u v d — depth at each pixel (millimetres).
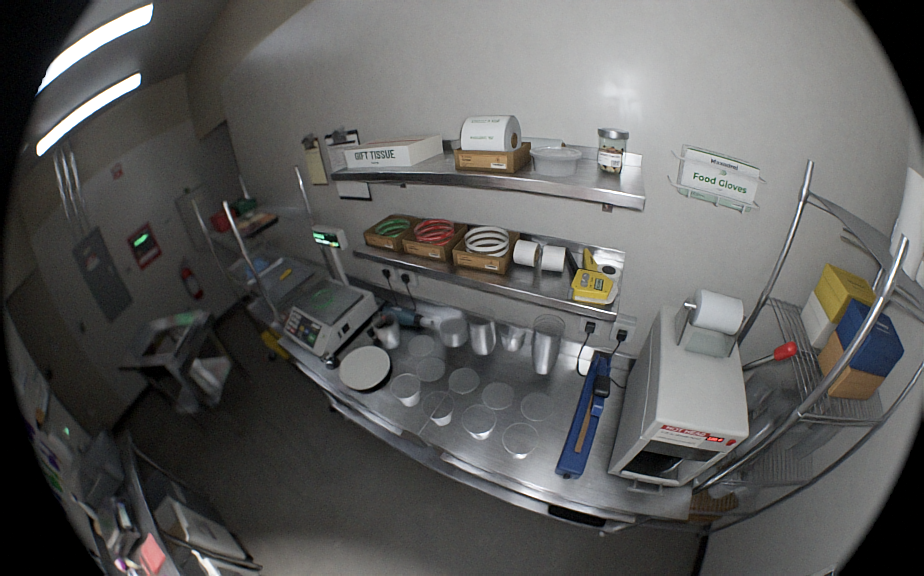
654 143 608
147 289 1789
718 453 459
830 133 261
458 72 735
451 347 1247
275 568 843
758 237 559
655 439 530
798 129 337
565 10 503
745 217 560
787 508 367
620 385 995
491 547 1113
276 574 808
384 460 1584
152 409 1596
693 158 521
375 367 1143
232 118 1422
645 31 447
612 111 617
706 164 503
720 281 693
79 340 868
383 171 754
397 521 1251
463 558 1066
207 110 1570
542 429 900
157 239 1841
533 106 708
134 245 1543
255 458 1486
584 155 714
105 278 1212
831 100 206
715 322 559
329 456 1584
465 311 1310
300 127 1162
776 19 198
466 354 1209
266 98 1156
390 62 795
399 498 1375
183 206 1970
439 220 1008
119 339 1428
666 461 668
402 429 967
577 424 826
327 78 933
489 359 1177
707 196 547
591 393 904
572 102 653
